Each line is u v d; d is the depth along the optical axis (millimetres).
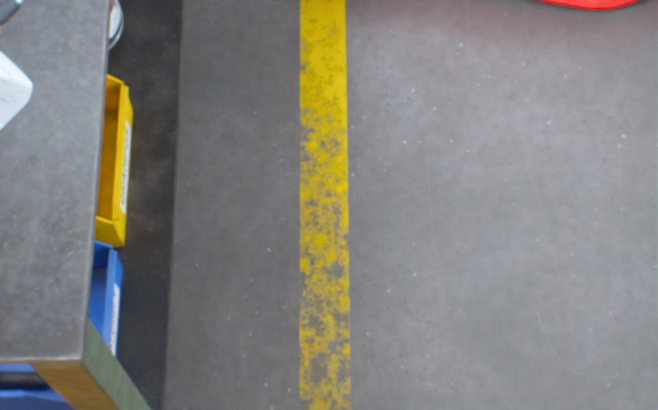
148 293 1425
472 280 1651
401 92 1767
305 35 1801
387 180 1709
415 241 1673
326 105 1755
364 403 1579
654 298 1648
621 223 1691
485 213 1692
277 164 1715
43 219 758
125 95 1435
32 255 749
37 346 725
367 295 1639
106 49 811
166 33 1568
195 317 1620
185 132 1732
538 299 1643
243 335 1612
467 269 1658
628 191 1712
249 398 1578
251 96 1758
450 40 1804
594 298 1646
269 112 1748
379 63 1786
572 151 1735
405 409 1577
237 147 1724
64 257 748
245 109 1749
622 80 1783
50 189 767
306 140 1731
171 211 1468
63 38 811
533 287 1650
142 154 1498
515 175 1717
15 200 763
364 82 1772
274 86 1766
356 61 1786
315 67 1780
